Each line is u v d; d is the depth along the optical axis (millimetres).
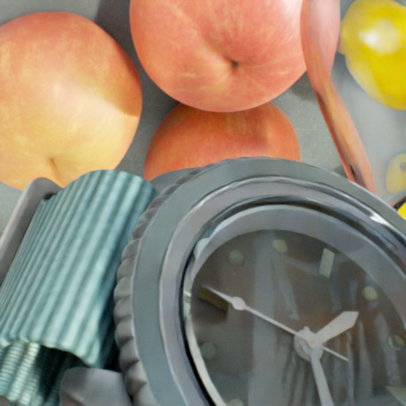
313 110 516
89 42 410
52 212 99
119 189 96
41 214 101
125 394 84
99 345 87
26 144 404
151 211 90
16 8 440
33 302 88
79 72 402
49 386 96
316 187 101
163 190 93
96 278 89
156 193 99
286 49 386
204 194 93
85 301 87
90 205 95
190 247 90
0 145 407
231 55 384
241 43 378
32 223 102
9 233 98
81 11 447
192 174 95
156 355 82
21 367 93
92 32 416
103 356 87
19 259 98
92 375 85
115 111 413
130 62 433
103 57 411
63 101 398
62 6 443
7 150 408
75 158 413
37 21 413
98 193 96
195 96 401
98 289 89
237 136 447
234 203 96
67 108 399
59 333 85
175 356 83
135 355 81
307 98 509
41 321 86
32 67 397
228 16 371
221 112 455
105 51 414
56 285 88
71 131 402
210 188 94
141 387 80
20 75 397
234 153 444
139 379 80
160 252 87
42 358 95
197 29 378
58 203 99
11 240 98
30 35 405
